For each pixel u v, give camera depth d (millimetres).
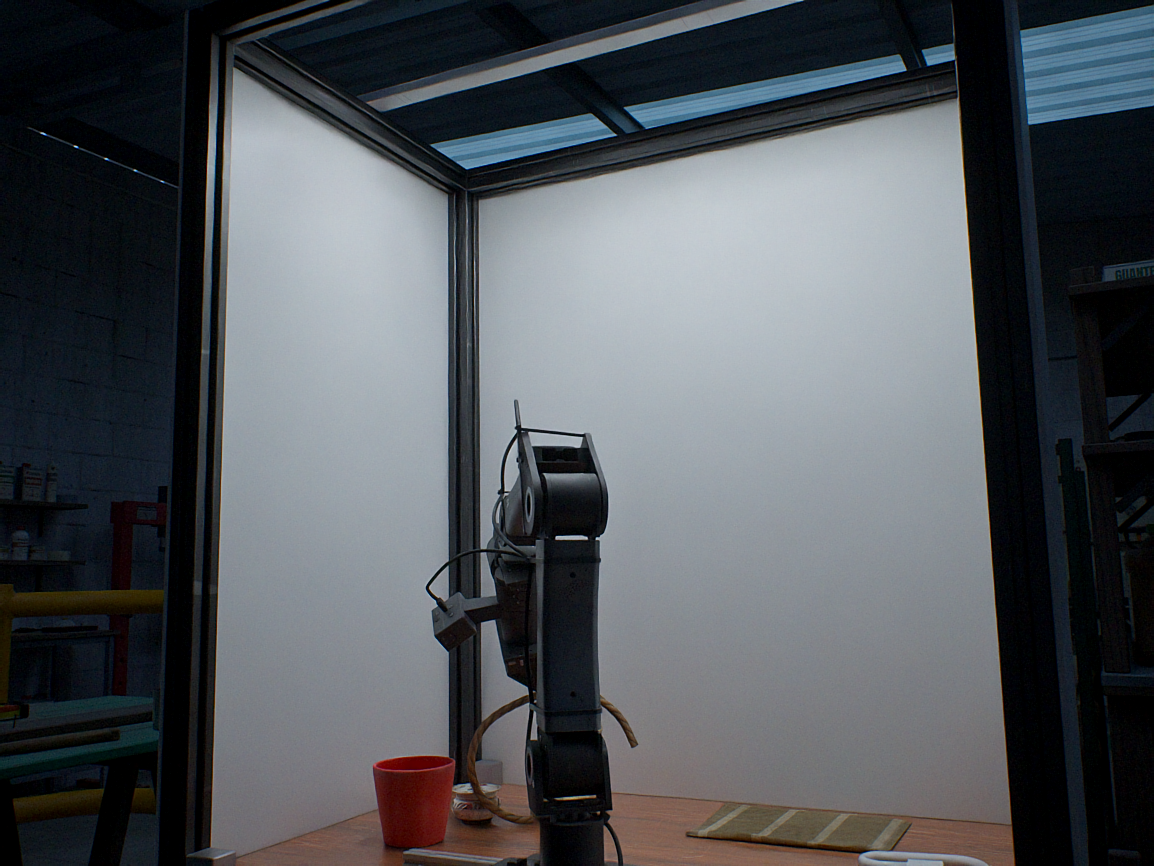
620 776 1561
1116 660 1939
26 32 4650
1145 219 6479
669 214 1634
